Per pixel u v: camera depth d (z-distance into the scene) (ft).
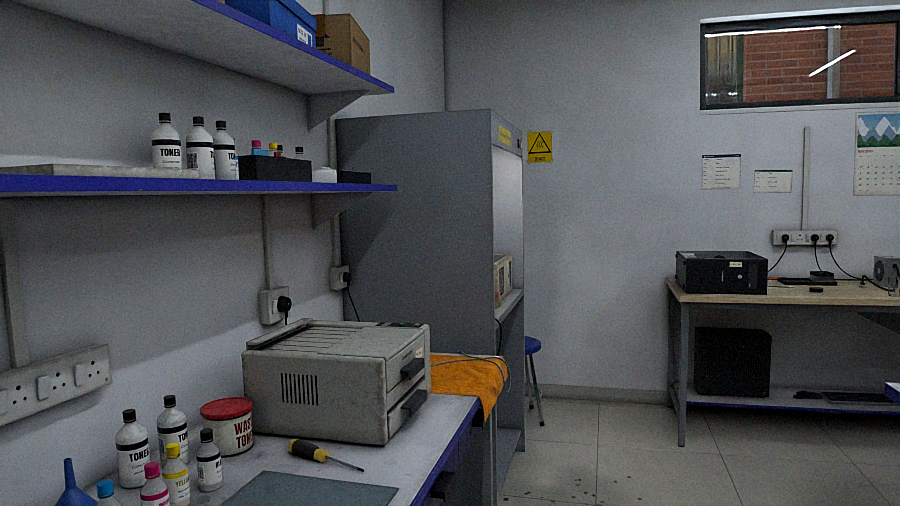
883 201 10.030
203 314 4.757
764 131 10.447
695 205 10.910
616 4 10.906
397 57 9.220
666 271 11.180
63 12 3.357
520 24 11.431
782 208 10.501
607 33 11.008
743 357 10.177
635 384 11.568
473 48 11.736
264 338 4.550
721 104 10.964
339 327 5.243
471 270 6.817
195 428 4.577
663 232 11.120
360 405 4.145
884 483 8.008
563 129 11.426
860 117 9.988
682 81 10.738
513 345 9.405
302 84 5.838
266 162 4.200
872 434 9.652
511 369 9.457
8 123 3.129
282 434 4.359
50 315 3.395
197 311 4.685
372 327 5.117
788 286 9.732
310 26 5.008
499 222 9.253
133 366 4.026
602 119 11.205
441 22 11.702
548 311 11.893
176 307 4.449
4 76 3.099
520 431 9.485
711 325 11.057
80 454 3.588
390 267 7.092
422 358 4.736
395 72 9.136
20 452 3.195
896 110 9.822
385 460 3.961
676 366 11.315
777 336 10.752
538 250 11.816
